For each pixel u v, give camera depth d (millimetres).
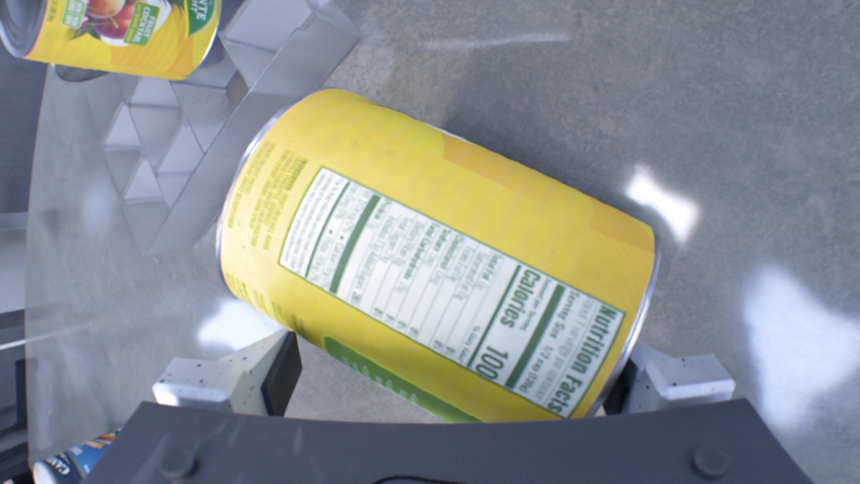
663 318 195
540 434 65
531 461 60
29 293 611
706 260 183
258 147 107
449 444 64
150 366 407
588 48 195
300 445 64
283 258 105
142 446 60
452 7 223
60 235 499
